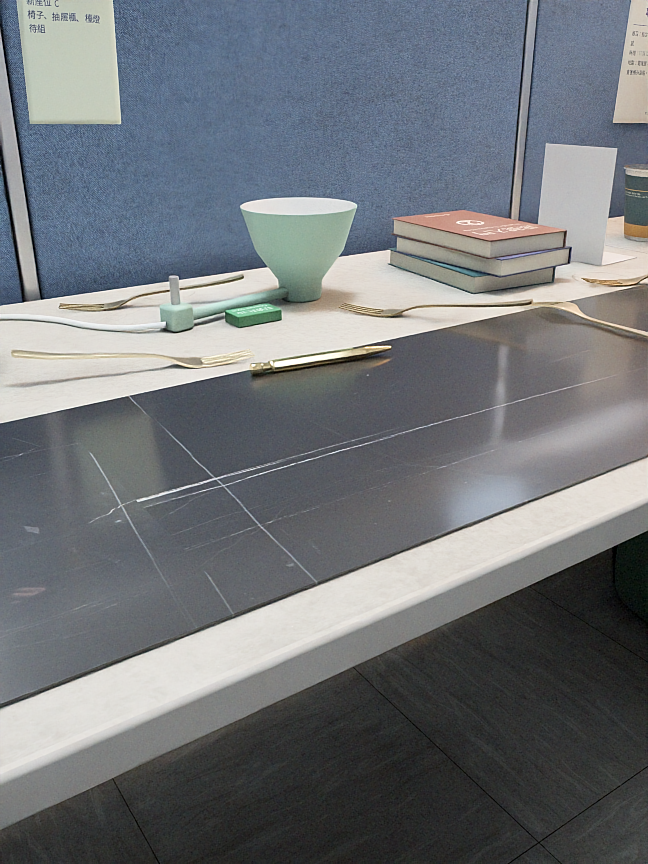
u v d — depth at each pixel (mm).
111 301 932
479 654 1496
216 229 1065
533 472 524
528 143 1324
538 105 1309
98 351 763
